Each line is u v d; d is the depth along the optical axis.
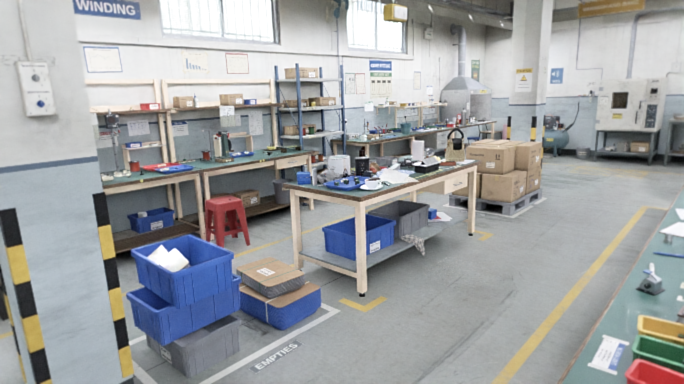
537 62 5.491
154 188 4.599
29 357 1.780
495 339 2.491
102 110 4.099
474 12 7.270
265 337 2.595
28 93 1.600
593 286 3.102
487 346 2.427
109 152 4.225
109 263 1.925
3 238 1.662
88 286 1.878
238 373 2.266
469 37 9.199
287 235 4.462
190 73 4.731
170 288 2.147
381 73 7.162
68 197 1.778
